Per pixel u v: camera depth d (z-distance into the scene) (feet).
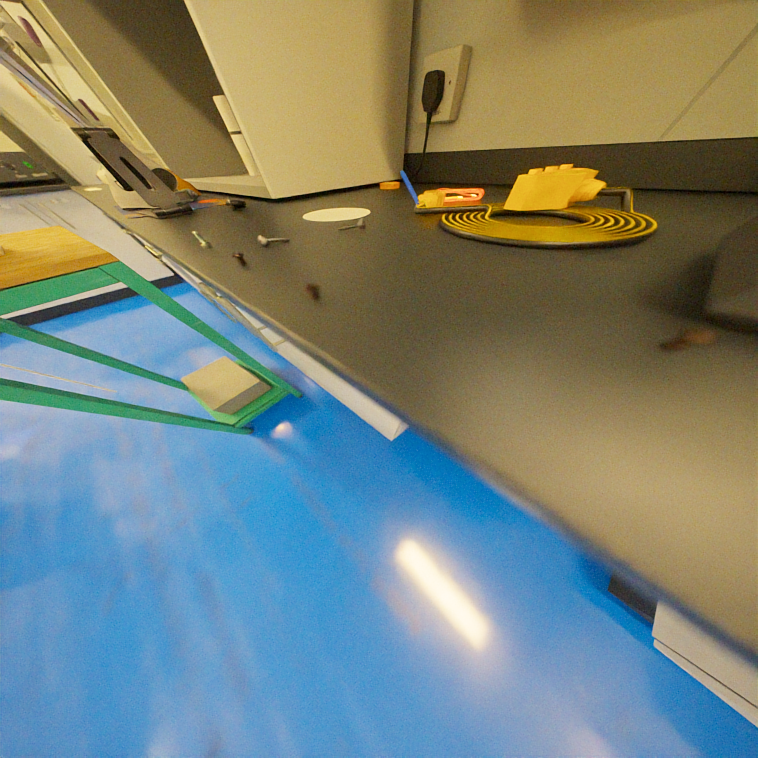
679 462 0.186
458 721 1.376
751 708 1.002
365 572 1.881
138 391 3.502
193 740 1.372
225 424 2.403
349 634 1.644
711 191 0.951
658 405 0.226
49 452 2.818
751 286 0.261
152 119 1.736
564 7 0.874
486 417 0.225
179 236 0.831
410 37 1.135
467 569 1.865
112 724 1.425
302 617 1.715
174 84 1.690
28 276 0.853
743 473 0.178
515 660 1.528
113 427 3.042
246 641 1.643
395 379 0.268
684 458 0.188
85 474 2.594
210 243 0.691
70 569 1.985
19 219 4.059
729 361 0.264
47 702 1.495
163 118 1.765
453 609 1.708
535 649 1.557
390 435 1.888
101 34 1.400
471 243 0.616
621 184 1.088
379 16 1.009
